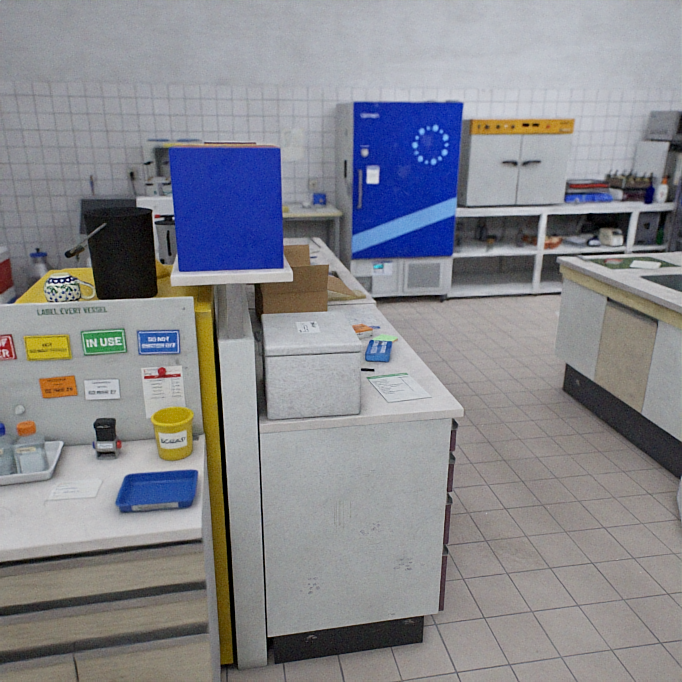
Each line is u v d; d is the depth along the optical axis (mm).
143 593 1416
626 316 3444
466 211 6067
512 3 6308
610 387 3625
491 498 3030
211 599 1620
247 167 1599
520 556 2632
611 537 2758
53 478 1532
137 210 1805
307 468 1880
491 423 3779
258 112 6196
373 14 6104
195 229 1628
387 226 5872
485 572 2537
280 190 1631
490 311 6002
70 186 6108
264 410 1890
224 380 1737
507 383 4356
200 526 1353
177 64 5935
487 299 6405
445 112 5624
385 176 5713
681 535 2779
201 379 1729
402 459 1932
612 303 3554
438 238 6004
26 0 5563
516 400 4092
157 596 1403
